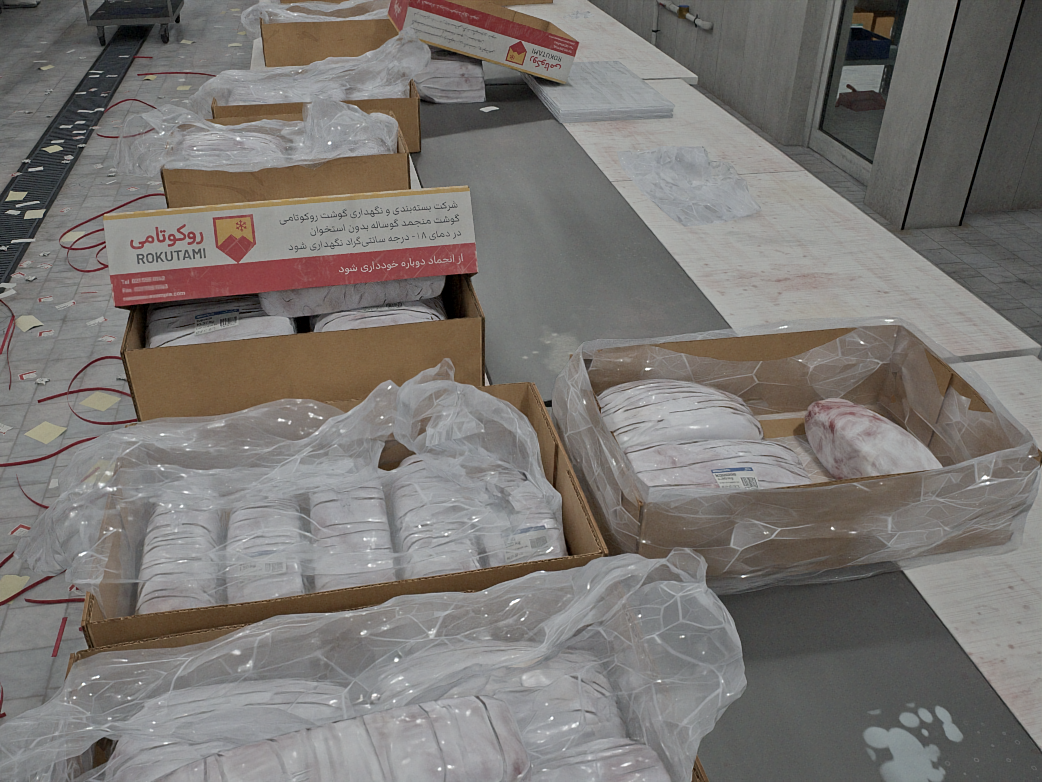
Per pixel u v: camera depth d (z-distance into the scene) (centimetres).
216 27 803.7
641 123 300.7
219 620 99.5
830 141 524.4
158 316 158.0
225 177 215.8
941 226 450.2
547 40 310.1
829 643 116.9
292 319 157.6
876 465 134.7
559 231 225.2
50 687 210.8
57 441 290.8
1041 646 116.7
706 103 322.2
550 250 215.8
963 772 101.2
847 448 139.6
